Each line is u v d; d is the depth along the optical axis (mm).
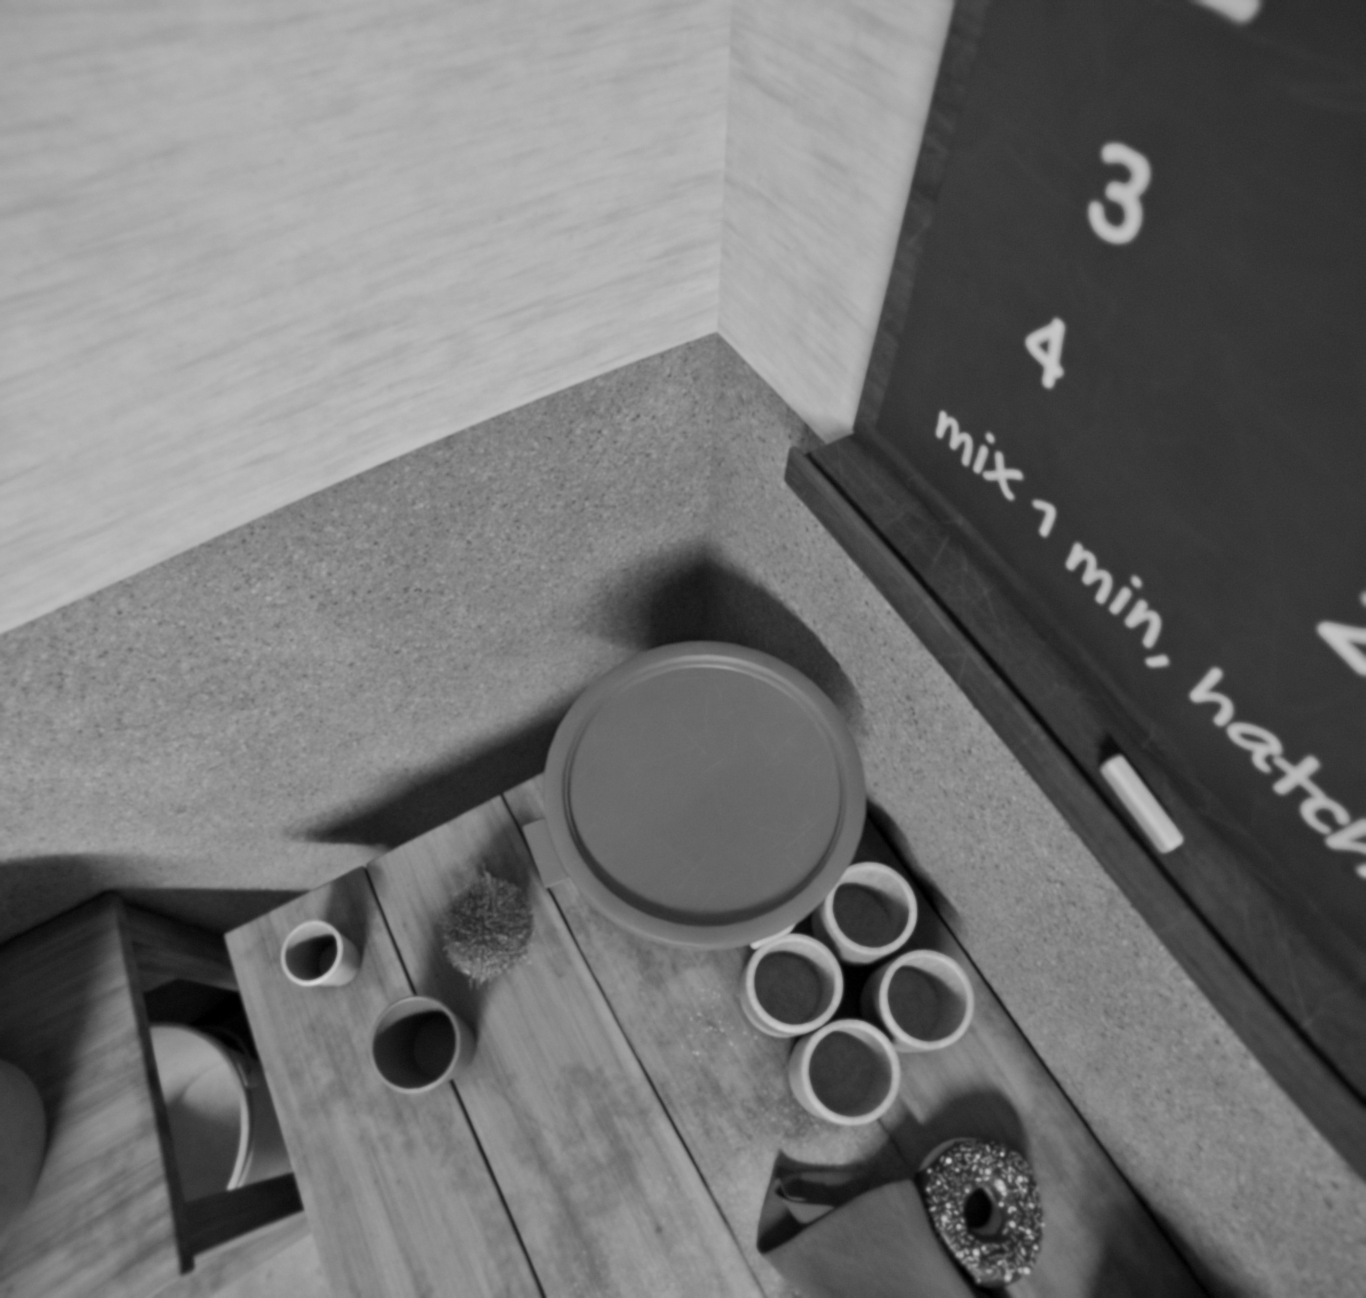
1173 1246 572
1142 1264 557
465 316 477
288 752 736
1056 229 279
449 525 618
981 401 361
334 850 946
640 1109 623
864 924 691
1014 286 310
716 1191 589
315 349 439
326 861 957
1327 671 258
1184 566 296
